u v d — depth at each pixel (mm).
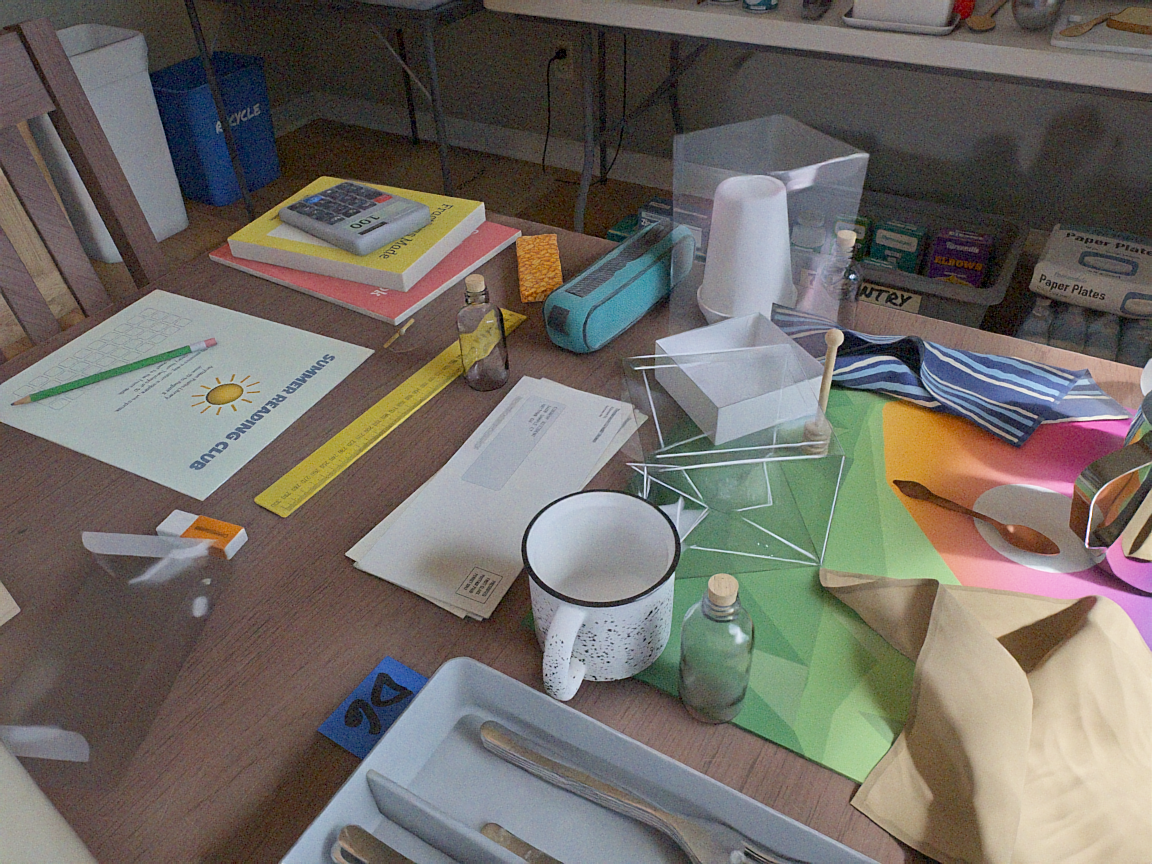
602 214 2681
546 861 434
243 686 530
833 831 450
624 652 499
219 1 2141
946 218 2180
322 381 768
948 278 2145
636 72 2649
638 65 2633
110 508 655
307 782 480
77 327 855
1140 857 424
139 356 809
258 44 3104
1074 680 469
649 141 2761
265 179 2920
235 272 930
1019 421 681
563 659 464
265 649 550
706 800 431
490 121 3035
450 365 778
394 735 451
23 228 2139
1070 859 431
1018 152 2234
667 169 2770
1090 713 470
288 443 707
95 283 1050
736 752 485
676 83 2441
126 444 710
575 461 672
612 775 468
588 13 1802
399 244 902
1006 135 2226
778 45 1645
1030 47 1452
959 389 718
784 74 2425
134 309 875
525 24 2750
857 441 680
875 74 2304
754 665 525
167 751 498
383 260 877
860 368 710
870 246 2313
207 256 960
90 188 1039
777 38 1636
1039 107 2153
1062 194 2238
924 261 2260
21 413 748
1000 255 2149
